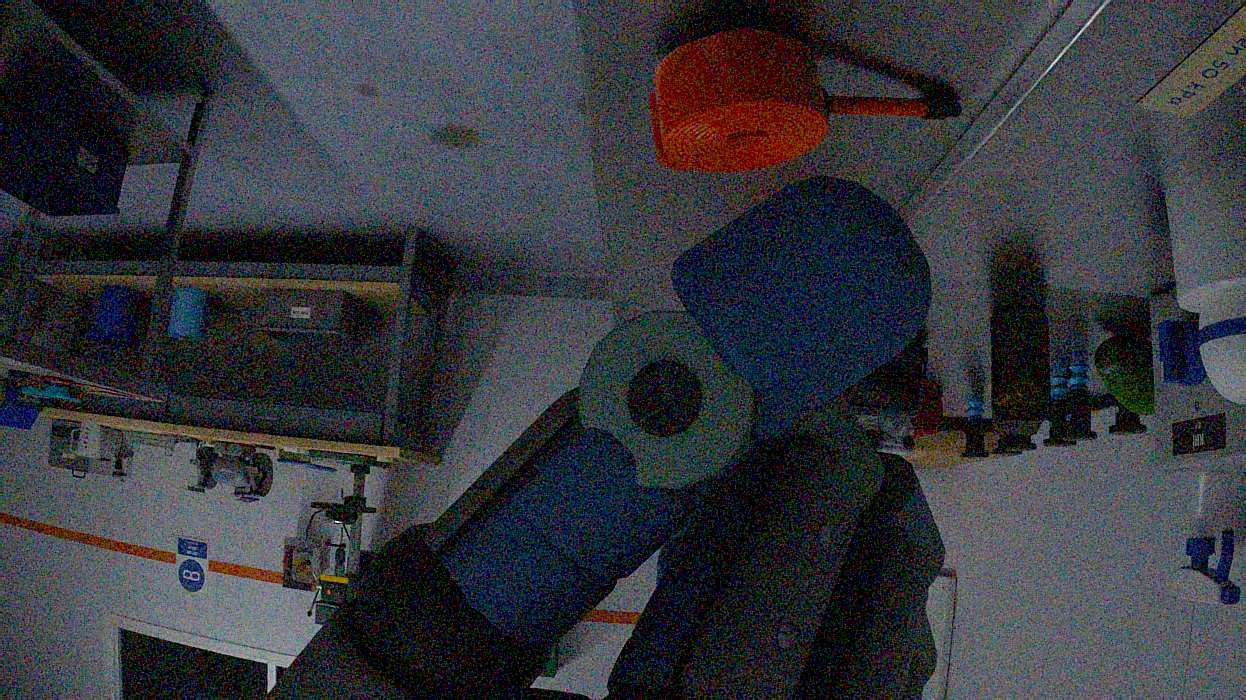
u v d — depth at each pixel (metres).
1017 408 0.487
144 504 3.496
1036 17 0.196
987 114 0.251
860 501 0.081
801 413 0.067
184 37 1.660
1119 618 0.853
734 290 0.062
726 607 0.064
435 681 0.064
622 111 0.288
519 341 3.614
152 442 3.549
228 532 3.474
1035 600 1.101
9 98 1.475
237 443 3.177
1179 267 0.257
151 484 3.513
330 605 2.948
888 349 0.064
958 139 0.281
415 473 3.519
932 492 1.631
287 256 3.599
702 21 0.225
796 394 0.064
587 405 0.065
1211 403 0.334
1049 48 0.200
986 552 1.315
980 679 1.254
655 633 0.064
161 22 1.579
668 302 0.565
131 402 3.011
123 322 3.239
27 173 1.707
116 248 3.503
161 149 1.865
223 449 3.170
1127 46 0.181
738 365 0.062
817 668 0.073
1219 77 0.181
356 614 0.069
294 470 3.524
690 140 0.237
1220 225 0.233
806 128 0.235
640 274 0.501
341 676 0.064
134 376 1.701
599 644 3.386
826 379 0.064
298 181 2.650
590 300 3.642
